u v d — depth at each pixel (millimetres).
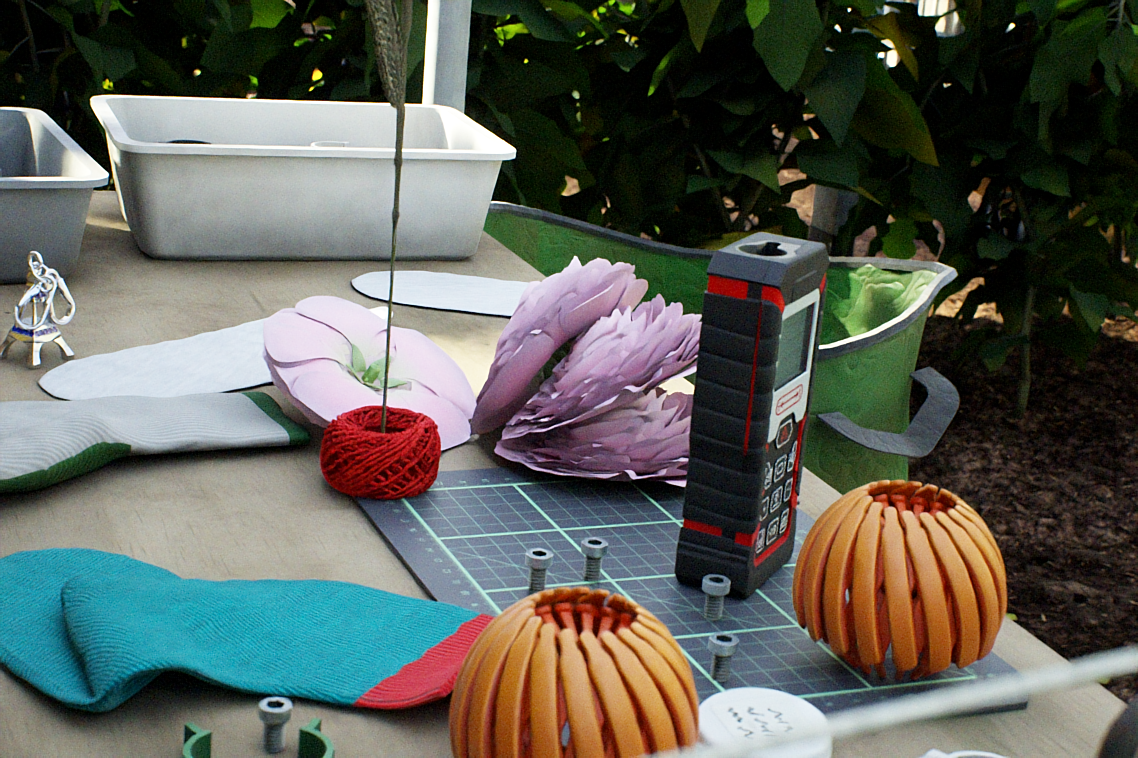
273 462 798
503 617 538
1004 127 3543
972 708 625
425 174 1122
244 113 1223
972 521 633
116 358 906
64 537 705
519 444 822
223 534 720
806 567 642
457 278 1107
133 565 676
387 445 751
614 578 703
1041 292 3725
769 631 670
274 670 607
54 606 639
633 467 782
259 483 774
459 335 1004
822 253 693
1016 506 3139
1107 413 3647
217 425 801
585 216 3515
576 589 551
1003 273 3680
